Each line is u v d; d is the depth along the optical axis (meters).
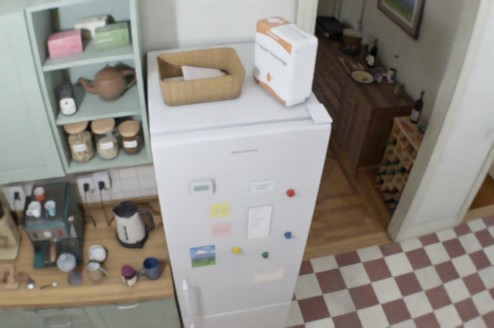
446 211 3.247
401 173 3.330
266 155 1.421
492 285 2.952
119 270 2.005
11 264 1.949
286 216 1.667
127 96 1.687
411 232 3.278
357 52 3.982
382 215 3.549
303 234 1.778
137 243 2.094
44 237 1.823
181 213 1.521
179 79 1.500
